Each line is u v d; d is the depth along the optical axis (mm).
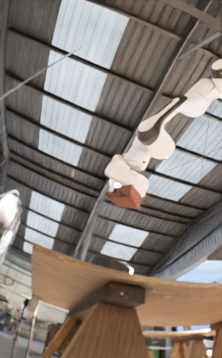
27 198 7735
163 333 1123
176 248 8265
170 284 387
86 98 5341
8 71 5170
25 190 7644
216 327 699
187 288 394
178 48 4239
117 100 5260
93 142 6178
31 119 6005
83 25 4327
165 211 7995
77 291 451
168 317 586
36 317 5972
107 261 544
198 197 7232
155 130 751
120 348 245
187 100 848
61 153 6704
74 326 540
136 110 5362
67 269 369
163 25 4174
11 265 8264
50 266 373
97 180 7275
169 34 4110
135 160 797
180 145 5855
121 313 339
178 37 4122
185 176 6640
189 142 5762
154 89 4966
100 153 6287
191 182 6723
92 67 4675
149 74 4793
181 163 6262
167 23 4174
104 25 4295
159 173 6600
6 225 627
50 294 520
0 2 3725
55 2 4093
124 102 5271
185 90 4911
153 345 4202
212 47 4300
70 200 7835
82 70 4951
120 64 4753
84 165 6872
